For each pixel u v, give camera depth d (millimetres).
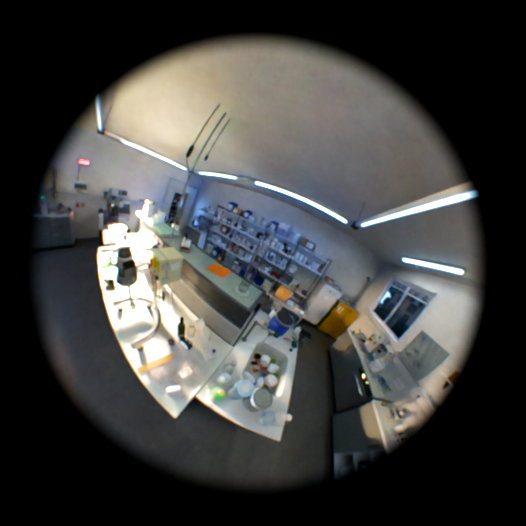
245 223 3990
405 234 850
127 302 631
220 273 910
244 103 449
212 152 1572
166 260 533
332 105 258
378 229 1356
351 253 2880
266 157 1321
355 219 1691
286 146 918
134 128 628
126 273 417
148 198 2775
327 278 2941
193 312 1063
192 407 633
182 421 445
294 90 252
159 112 467
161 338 653
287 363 953
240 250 3751
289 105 385
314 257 3353
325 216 2623
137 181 2087
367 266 2712
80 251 994
